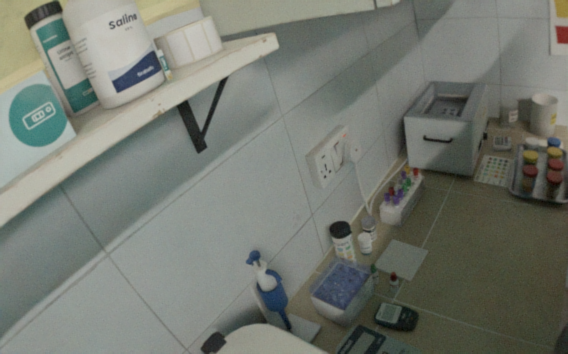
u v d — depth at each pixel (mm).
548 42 837
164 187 491
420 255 742
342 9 344
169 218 505
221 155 562
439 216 829
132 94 269
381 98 968
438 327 583
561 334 802
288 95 661
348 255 754
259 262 554
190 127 502
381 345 558
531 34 865
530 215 710
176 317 539
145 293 489
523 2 824
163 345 524
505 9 881
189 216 533
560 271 554
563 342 778
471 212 798
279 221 701
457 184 904
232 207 598
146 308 493
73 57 302
